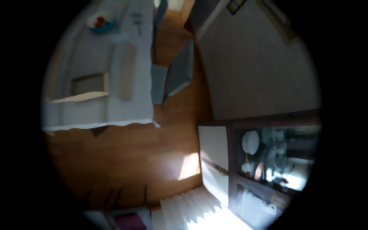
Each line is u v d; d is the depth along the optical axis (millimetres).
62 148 673
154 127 1228
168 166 1205
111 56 466
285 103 527
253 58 752
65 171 626
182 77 473
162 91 866
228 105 1213
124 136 1065
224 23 973
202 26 1464
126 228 465
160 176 1139
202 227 558
